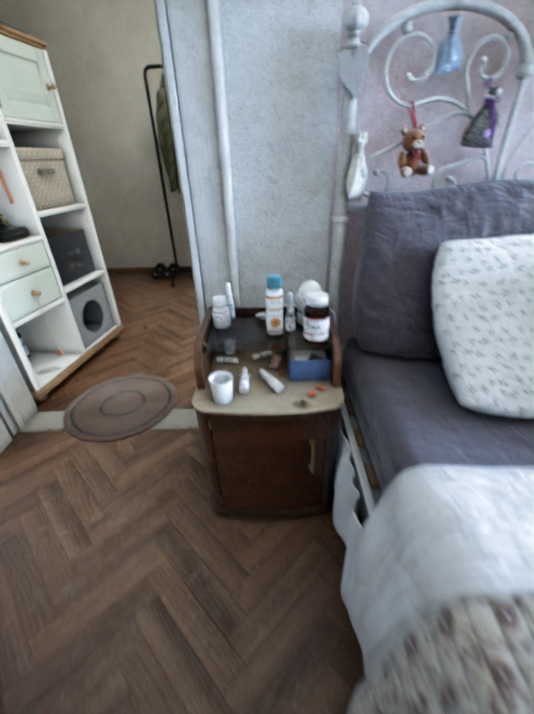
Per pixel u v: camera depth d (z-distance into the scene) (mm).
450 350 753
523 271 757
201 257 1070
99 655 792
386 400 799
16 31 1366
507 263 768
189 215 996
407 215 868
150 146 3003
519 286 747
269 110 892
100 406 1583
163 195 3205
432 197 870
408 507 557
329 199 1001
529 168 960
